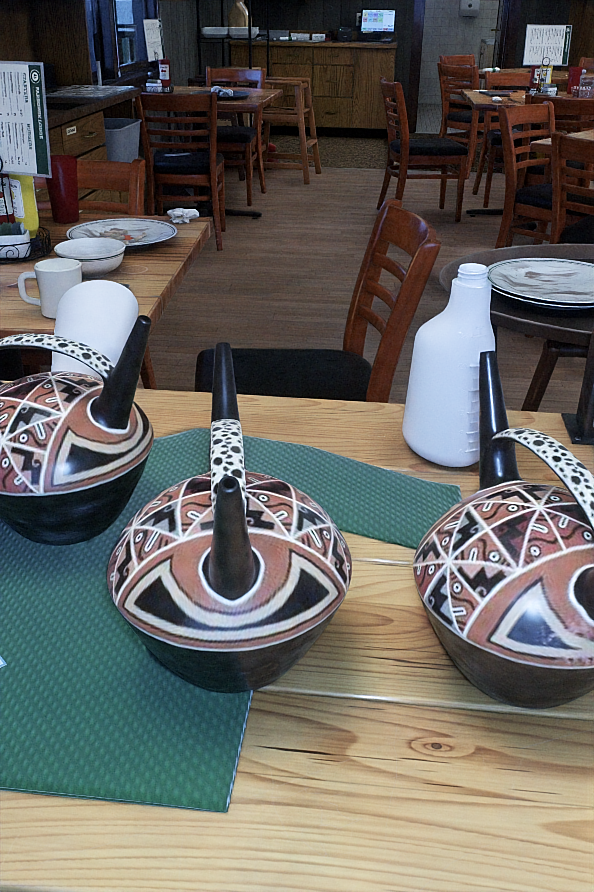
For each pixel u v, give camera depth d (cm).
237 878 44.0
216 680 51.7
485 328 76.6
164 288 172.8
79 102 340.7
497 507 52.5
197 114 520.2
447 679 57.1
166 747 51.2
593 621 47.5
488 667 50.4
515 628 48.0
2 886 43.8
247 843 45.8
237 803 48.1
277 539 50.0
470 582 49.8
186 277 432.5
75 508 64.8
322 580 50.5
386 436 88.7
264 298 404.2
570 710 54.8
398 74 884.0
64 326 96.4
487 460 56.7
